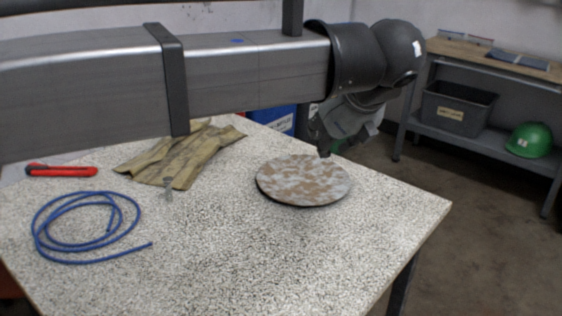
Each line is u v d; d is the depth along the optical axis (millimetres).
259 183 870
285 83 373
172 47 302
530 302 1578
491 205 2158
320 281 654
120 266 663
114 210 781
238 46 340
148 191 850
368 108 515
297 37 376
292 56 363
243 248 712
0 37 1195
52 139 293
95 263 666
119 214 769
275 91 372
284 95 378
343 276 666
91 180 875
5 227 726
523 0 2059
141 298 609
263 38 366
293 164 961
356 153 2593
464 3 2259
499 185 2336
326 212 813
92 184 862
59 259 659
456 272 1717
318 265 685
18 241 697
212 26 1846
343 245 731
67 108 288
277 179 900
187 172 897
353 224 784
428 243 1870
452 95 2419
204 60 327
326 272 672
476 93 2335
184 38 352
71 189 843
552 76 1807
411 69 432
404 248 733
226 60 336
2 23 1184
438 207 848
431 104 2264
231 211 802
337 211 818
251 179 907
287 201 817
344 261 696
